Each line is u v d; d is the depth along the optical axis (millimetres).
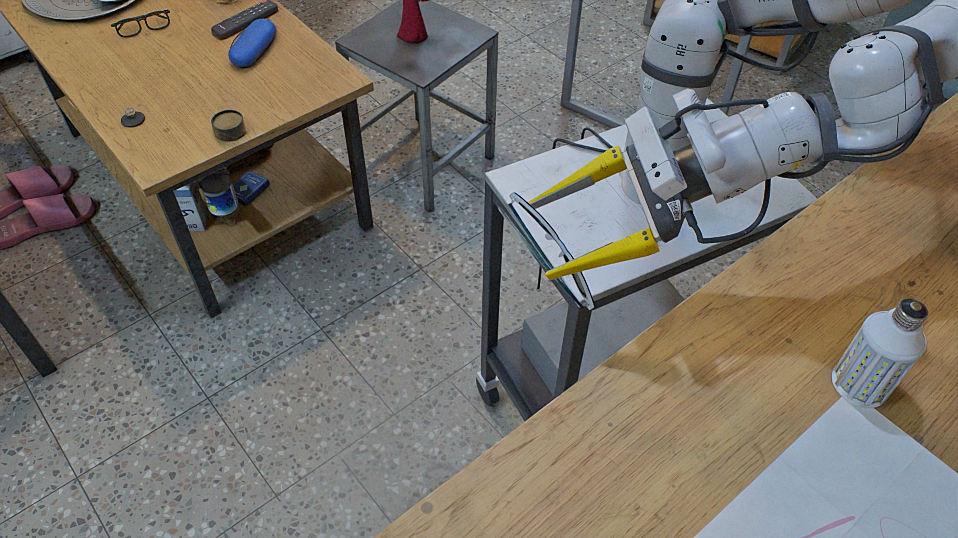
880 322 764
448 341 1893
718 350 866
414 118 2415
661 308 1565
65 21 1883
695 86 1041
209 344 1877
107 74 1756
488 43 1974
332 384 1812
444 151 2322
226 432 1731
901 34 700
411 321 1929
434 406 1780
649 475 771
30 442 1708
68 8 1912
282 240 2090
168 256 2049
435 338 1898
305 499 1636
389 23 2004
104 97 1705
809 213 1002
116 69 1768
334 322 1924
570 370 1247
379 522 1608
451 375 1833
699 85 1039
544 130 2390
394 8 2047
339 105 1731
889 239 975
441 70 1883
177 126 1648
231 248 1885
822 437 800
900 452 791
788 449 791
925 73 695
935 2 743
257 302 1958
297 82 1748
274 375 1825
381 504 1632
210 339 1886
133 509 1617
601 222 1202
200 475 1666
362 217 2071
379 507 1628
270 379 1818
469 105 2459
